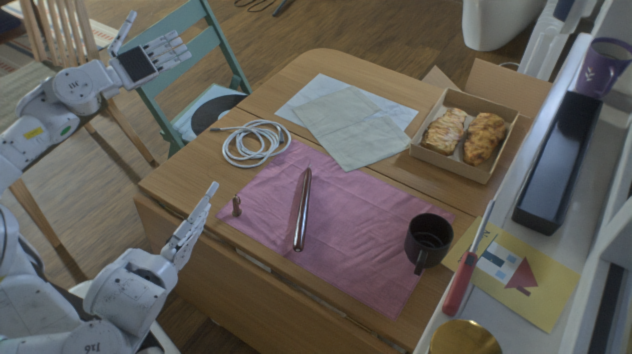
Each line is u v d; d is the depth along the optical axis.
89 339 0.637
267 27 3.033
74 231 1.894
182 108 2.447
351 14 3.173
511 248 0.730
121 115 1.922
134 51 1.046
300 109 1.290
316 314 0.914
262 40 2.923
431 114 1.238
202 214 0.876
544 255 0.721
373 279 0.929
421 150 1.139
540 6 2.903
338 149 1.183
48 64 1.881
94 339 0.638
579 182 0.831
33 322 0.794
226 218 1.027
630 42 1.113
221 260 1.021
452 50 2.886
